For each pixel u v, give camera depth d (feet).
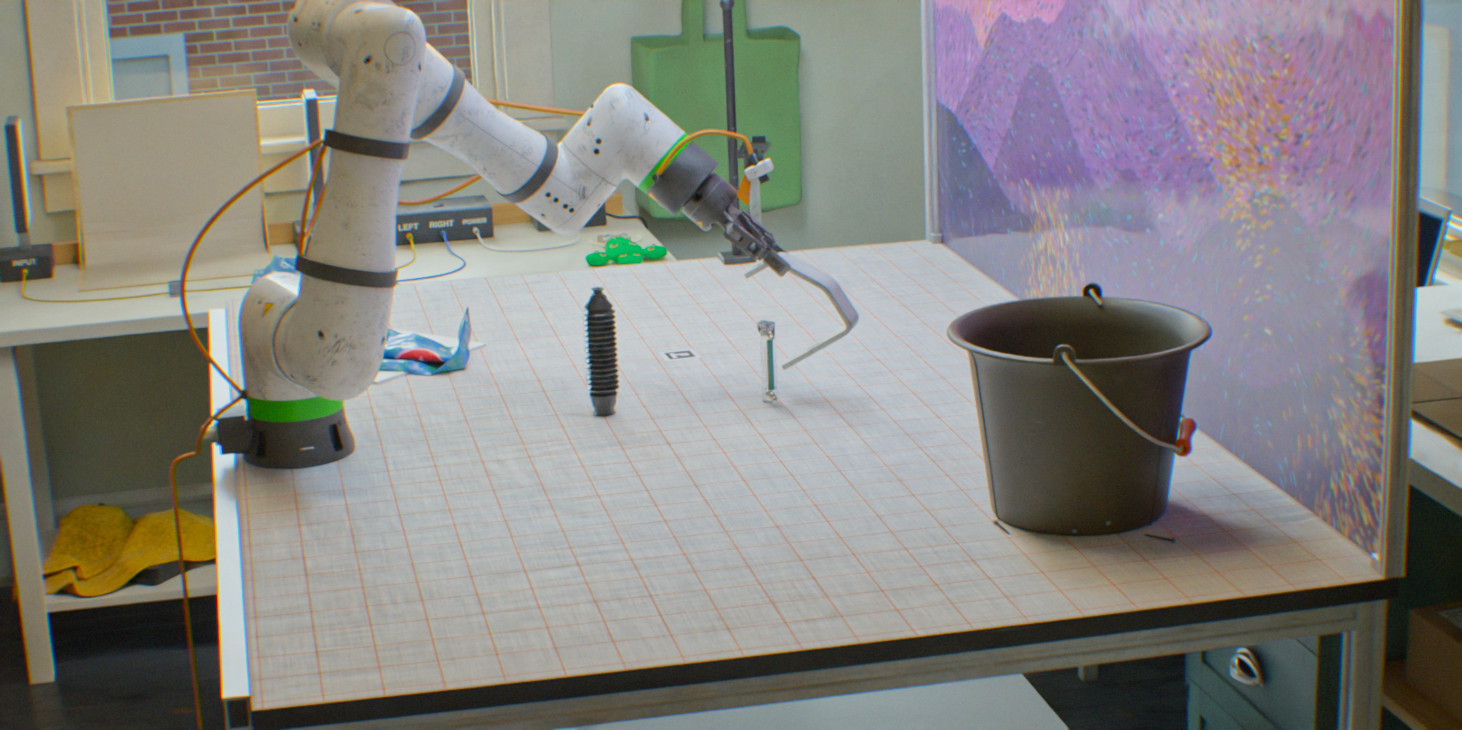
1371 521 9.466
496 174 11.456
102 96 17.339
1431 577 11.293
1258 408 10.471
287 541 10.181
